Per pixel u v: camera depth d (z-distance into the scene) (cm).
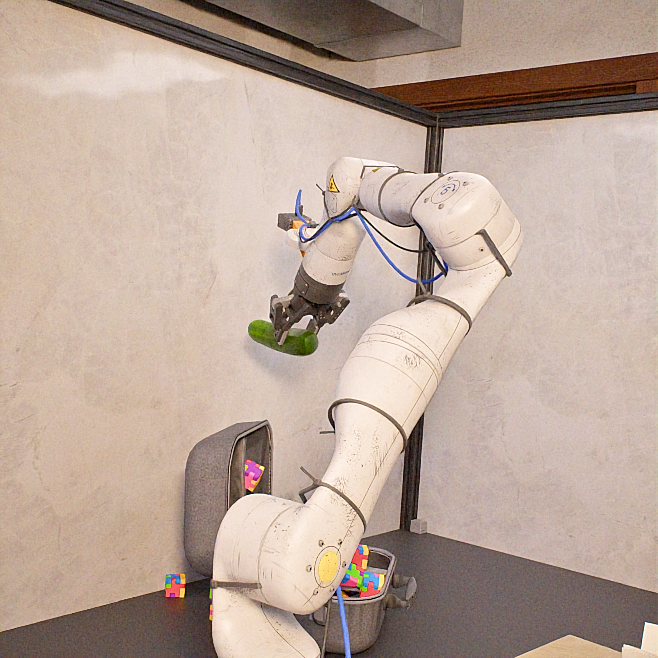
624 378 181.4
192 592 158.5
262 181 170.6
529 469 194.6
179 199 155.7
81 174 140.5
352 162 125.0
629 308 181.0
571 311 189.0
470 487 204.1
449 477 207.7
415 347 87.5
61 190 138.0
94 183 142.4
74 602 145.2
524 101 265.6
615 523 182.1
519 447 196.3
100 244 144.1
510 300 198.3
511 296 198.2
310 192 181.1
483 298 95.3
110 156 144.3
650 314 178.2
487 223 96.1
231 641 78.9
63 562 143.0
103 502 148.1
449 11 268.1
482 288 95.7
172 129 153.4
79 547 145.1
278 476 179.8
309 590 75.9
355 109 189.9
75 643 132.8
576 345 188.2
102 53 141.9
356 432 82.1
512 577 180.0
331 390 190.5
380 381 85.1
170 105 152.7
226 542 79.2
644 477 178.4
